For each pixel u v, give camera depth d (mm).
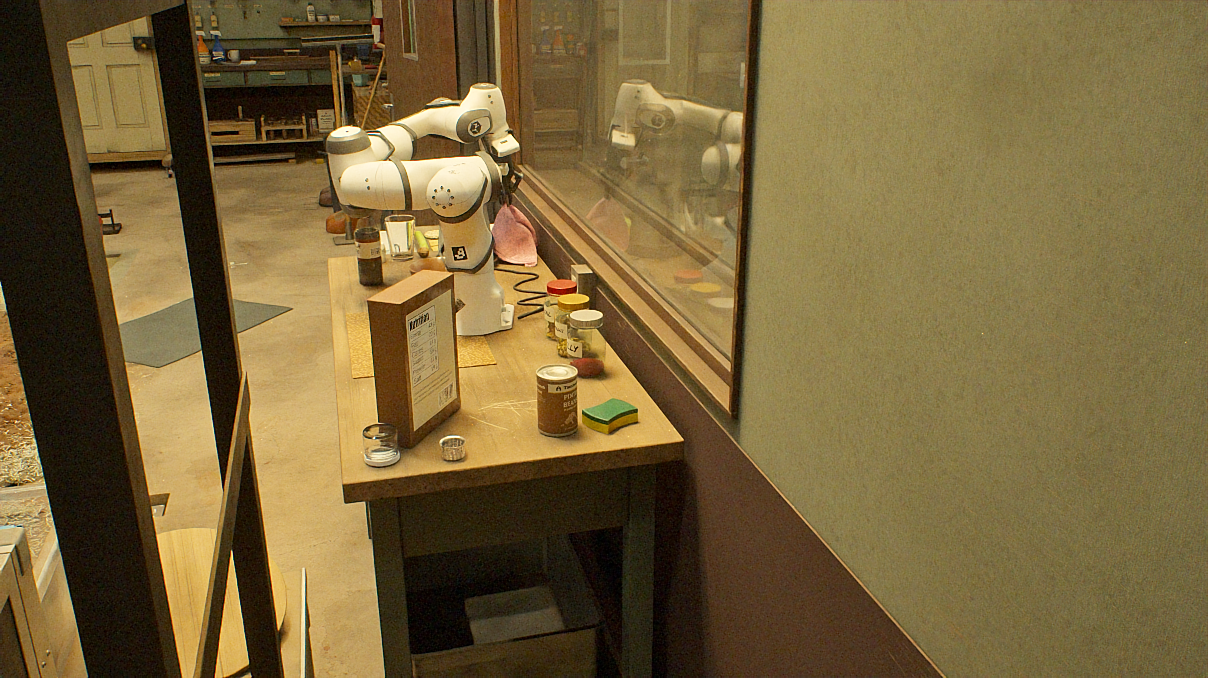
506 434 1819
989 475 974
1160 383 758
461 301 2276
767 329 1452
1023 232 892
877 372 1162
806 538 1381
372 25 8526
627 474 1848
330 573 2977
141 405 4106
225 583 708
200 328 979
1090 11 791
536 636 2033
